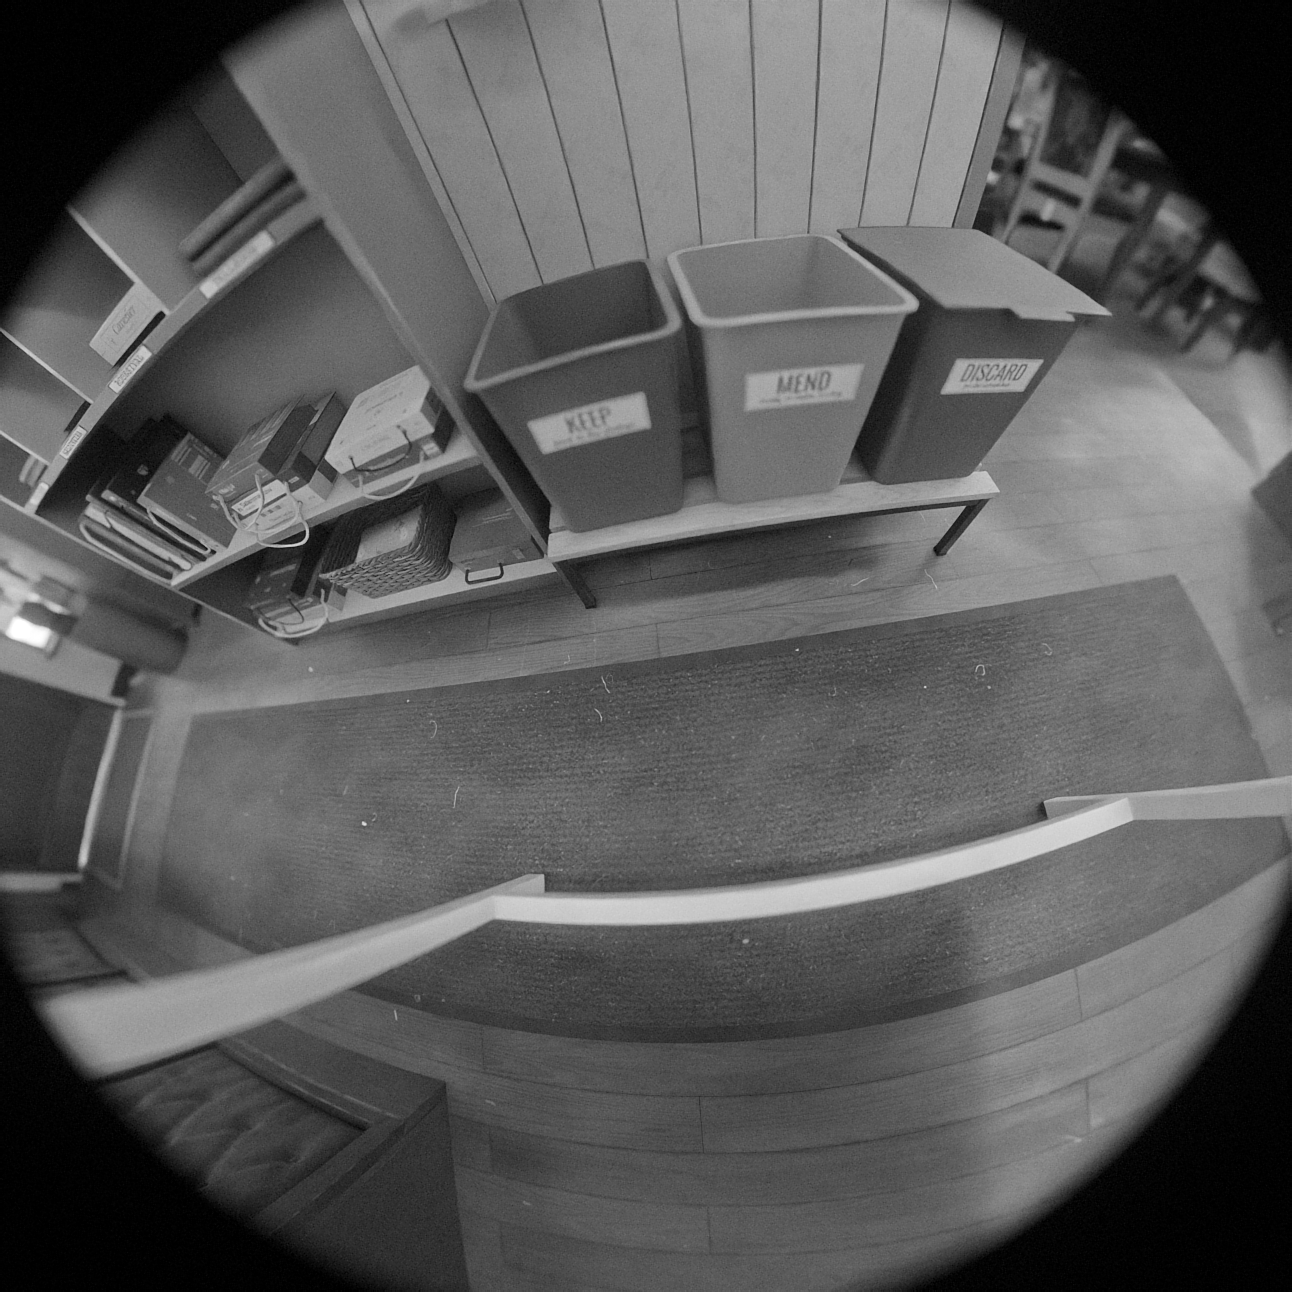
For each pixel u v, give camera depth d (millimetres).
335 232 260
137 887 890
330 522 1051
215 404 617
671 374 456
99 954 613
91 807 1121
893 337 386
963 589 776
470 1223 398
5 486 346
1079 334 1078
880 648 765
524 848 746
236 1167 234
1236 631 526
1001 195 1519
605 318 617
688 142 388
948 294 335
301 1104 406
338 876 786
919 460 590
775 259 522
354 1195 280
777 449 575
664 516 728
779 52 271
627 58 285
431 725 910
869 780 667
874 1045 468
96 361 297
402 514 972
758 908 454
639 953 622
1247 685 474
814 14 222
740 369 441
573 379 441
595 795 766
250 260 253
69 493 482
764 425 529
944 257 382
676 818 717
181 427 607
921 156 365
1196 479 706
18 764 830
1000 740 628
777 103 331
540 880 682
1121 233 783
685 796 731
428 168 380
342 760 923
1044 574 739
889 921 554
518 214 470
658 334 390
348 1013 638
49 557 785
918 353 421
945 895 546
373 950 296
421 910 722
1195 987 305
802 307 595
